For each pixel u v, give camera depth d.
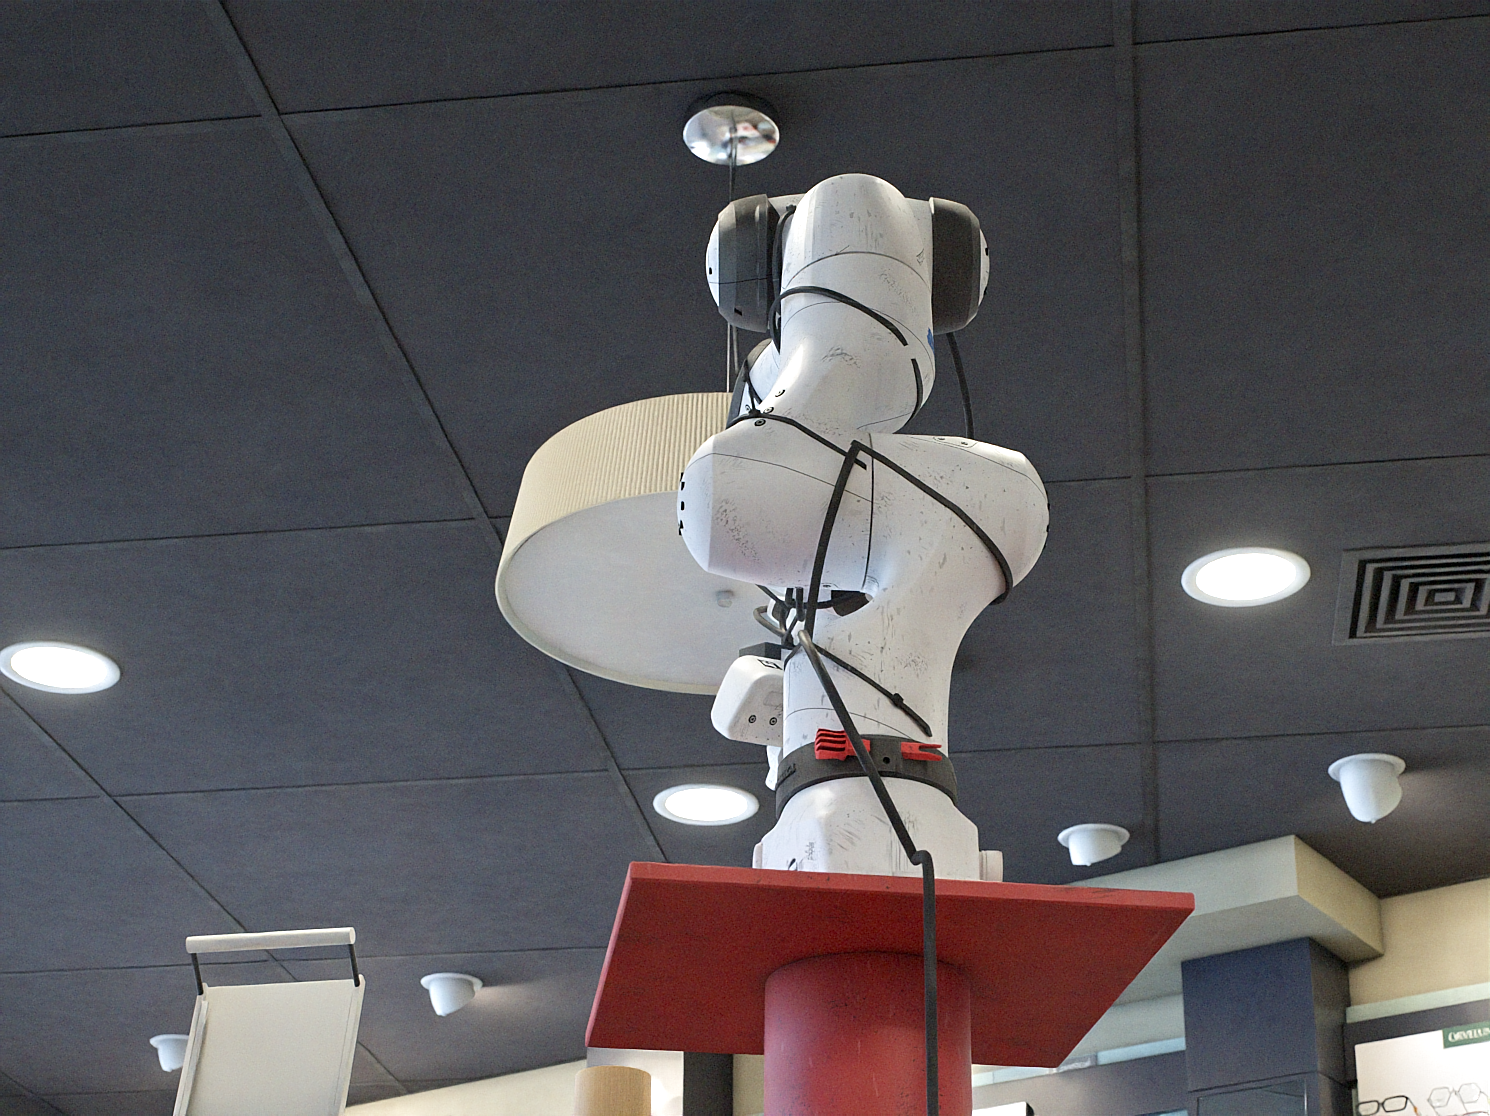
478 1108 8.251
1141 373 4.357
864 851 1.588
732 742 5.791
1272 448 4.590
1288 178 3.853
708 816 6.193
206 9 3.489
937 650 1.747
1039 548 1.808
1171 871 6.475
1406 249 4.024
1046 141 3.768
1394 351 4.296
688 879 1.520
